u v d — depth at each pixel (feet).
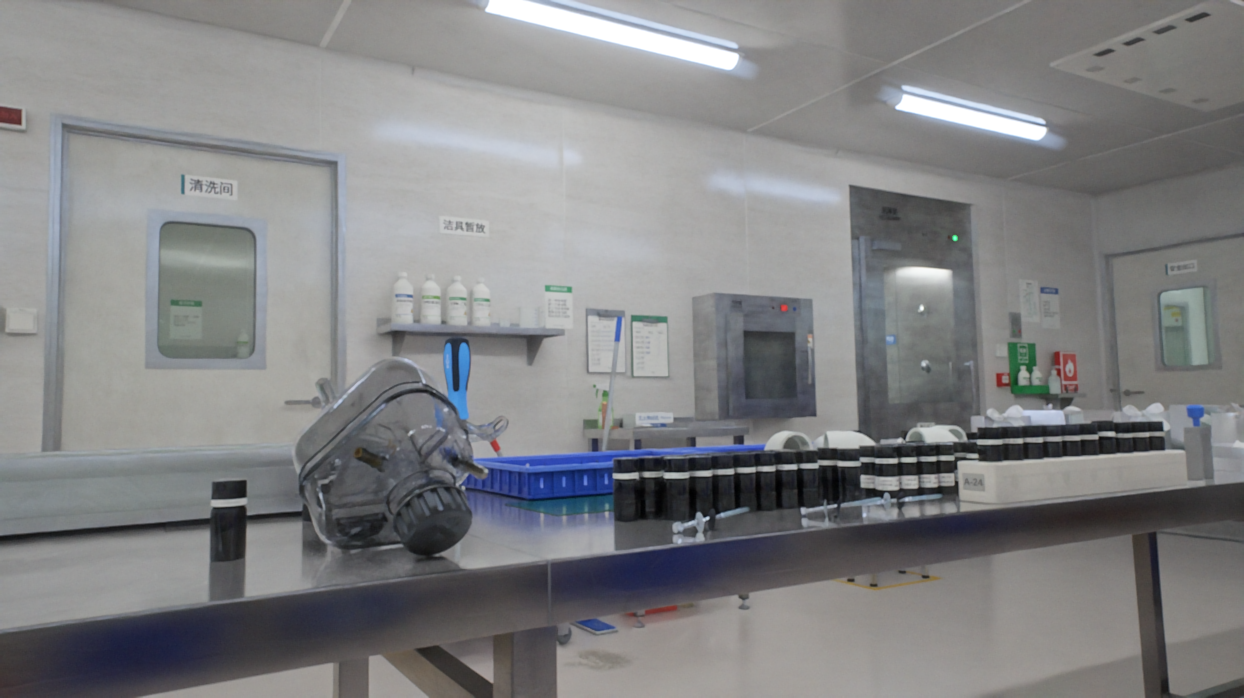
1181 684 9.481
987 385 18.960
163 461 3.323
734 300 14.614
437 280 12.616
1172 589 14.180
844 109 14.762
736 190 15.682
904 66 12.976
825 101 14.351
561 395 13.528
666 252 14.779
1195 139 17.091
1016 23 11.644
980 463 3.559
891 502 3.377
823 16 11.249
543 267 13.529
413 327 11.640
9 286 10.007
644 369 14.313
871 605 13.209
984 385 18.933
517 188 13.398
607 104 14.242
